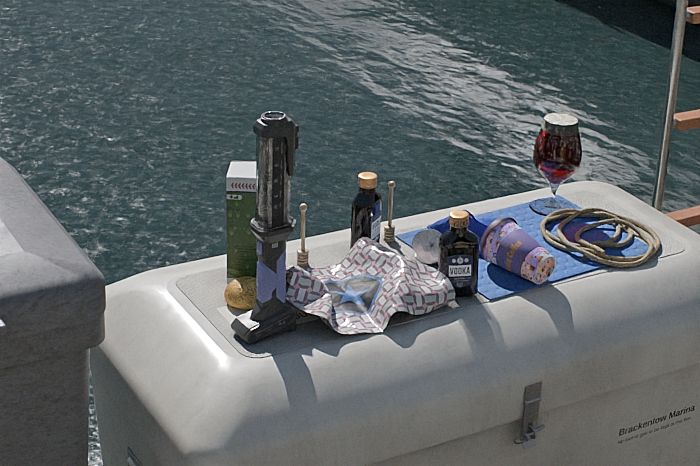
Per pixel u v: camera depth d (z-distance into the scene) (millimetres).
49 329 1717
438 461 2176
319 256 2373
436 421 2111
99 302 1748
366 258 2295
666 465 2491
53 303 1705
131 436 2227
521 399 2185
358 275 2279
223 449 1944
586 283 2319
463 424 2142
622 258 2381
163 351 2111
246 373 2029
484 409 2152
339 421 2026
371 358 2090
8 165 2050
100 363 2234
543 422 2262
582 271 2346
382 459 2087
